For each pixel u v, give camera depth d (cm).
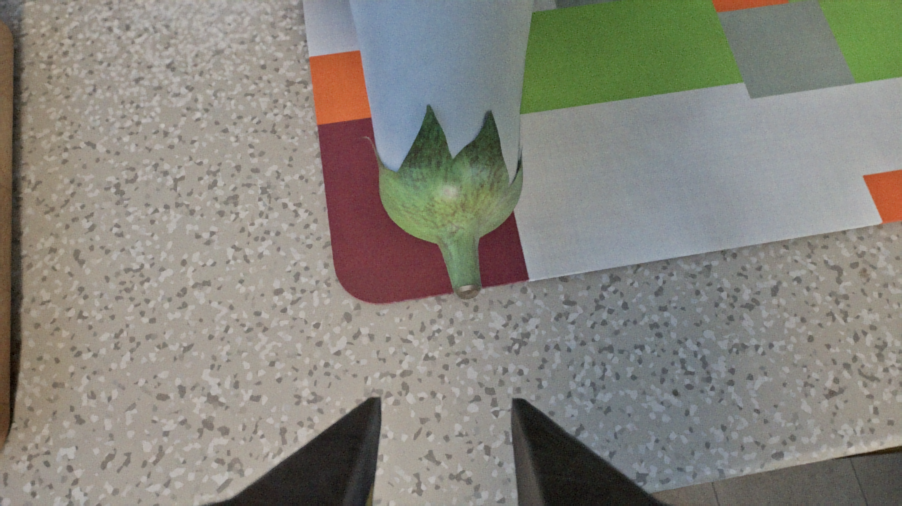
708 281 24.1
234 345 23.0
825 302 23.9
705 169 25.4
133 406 22.2
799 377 22.9
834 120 26.2
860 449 22.1
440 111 20.1
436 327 23.3
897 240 24.8
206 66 27.2
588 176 25.2
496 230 24.3
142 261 24.1
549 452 10.4
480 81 20.5
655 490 21.6
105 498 21.1
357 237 24.1
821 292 24.0
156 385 22.5
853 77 27.0
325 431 11.2
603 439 22.0
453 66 20.2
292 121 26.3
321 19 27.6
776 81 26.9
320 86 26.4
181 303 23.5
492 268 23.8
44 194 25.0
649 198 24.9
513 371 22.8
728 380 22.8
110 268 23.9
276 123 26.2
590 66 27.0
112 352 22.8
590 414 22.3
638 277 24.1
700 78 26.9
